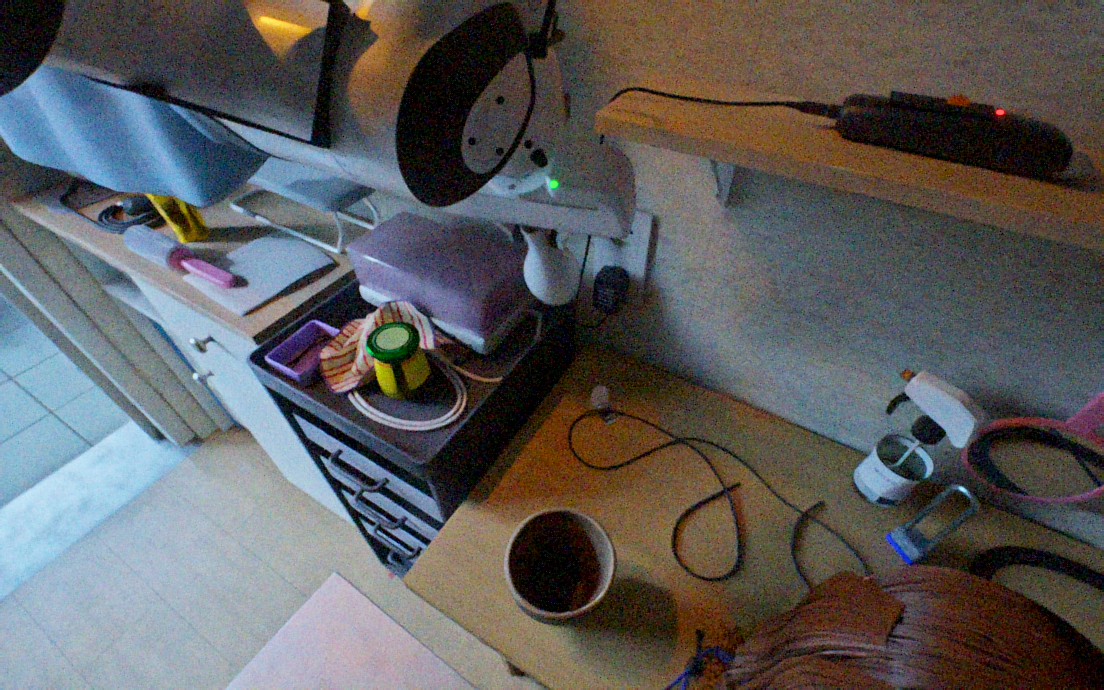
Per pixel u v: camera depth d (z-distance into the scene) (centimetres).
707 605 56.4
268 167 88.4
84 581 130.3
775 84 49.3
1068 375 52.0
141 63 21.7
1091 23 36.6
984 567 58.9
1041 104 40.5
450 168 25.2
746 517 63.8
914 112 37.3
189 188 60.9
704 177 59.0
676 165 59.8
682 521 63.4
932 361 58.5
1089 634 54.4
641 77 55.6
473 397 70.4
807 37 45.7
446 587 57.7
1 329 198.2
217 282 80.8
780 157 39.2
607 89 58.4
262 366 74.0
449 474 64.4
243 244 91.5
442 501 65.6
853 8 42.8
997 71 40.7
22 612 124.9
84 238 92.8
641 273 71.8
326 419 67.3
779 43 47.1
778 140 40.9
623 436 72.6
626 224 43.3
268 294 80.4
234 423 162.5
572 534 55.4
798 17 45.1
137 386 141.3
